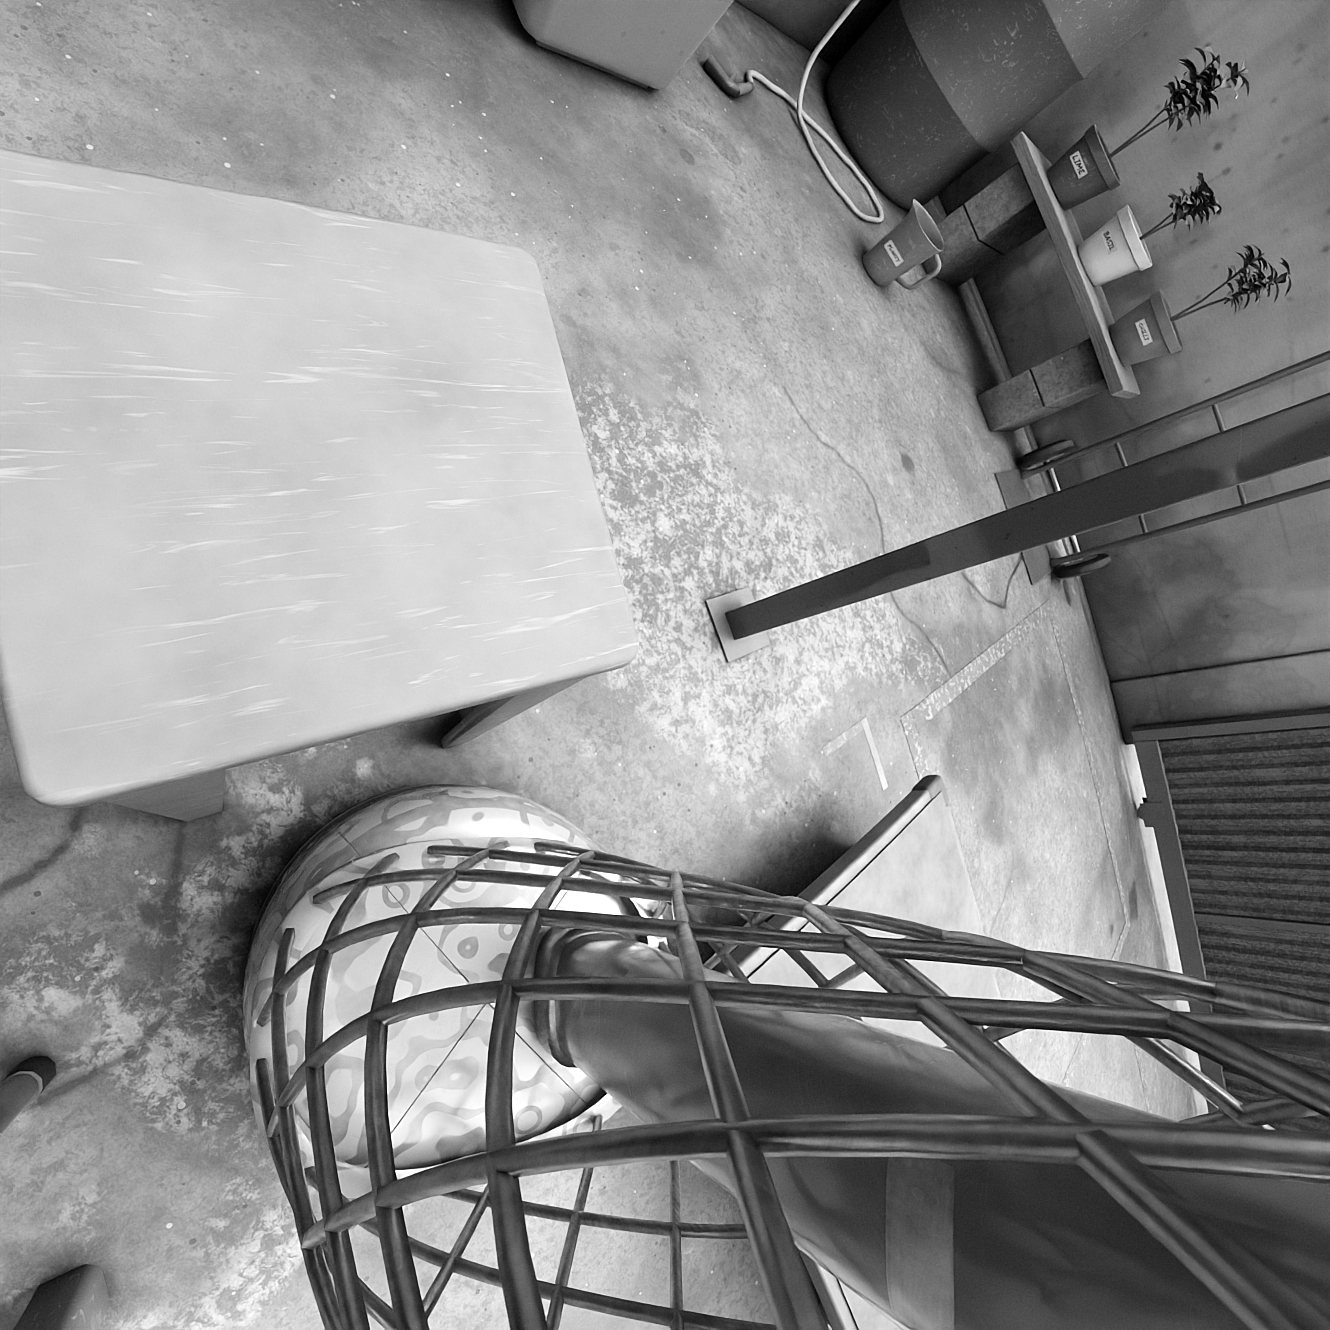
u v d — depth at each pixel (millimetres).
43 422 185
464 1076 465
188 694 204
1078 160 1484
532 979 215
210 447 220
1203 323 1707
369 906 449
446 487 282
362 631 248
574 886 360
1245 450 426
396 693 253
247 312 234
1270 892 1984
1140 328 1527
